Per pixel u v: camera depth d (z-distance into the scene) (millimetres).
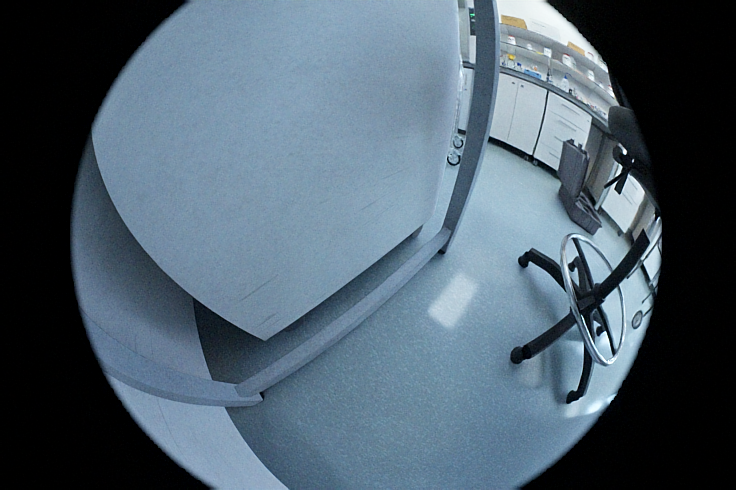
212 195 124
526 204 726
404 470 136
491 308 396
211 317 388
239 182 138
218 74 67
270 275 225
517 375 250
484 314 388
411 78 192
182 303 250
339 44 111
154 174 70
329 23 87
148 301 137
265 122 124
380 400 275
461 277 475
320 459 161
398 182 313
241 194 146
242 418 203
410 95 211
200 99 70
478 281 460
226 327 374
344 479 119
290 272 250
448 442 176
